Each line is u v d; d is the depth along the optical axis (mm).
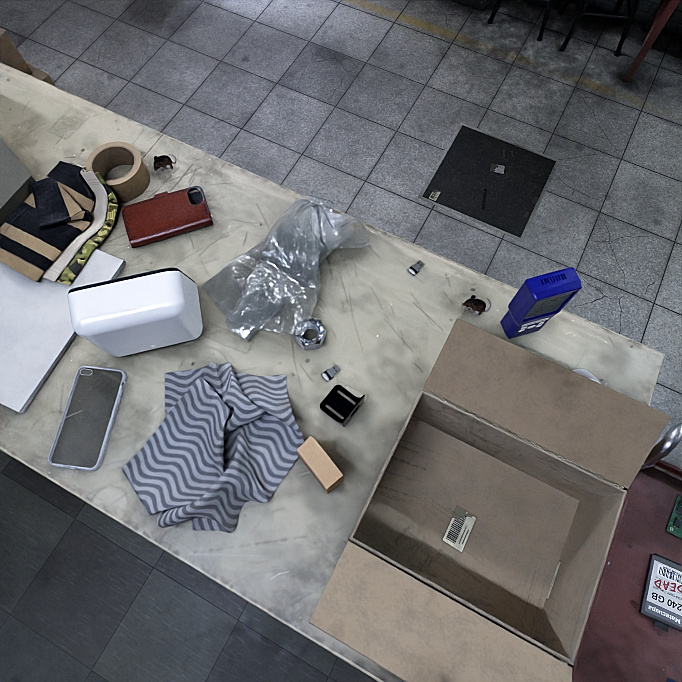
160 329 749
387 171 2112
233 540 729
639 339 1830
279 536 731
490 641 557
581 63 2335
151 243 913
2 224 923
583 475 644
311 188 2081
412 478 756
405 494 748
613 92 2268
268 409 766
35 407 802
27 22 2449
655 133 2181
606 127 2194
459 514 737
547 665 553
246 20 2448
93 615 1512
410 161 2131
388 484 753
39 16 2464
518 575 707
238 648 1479
